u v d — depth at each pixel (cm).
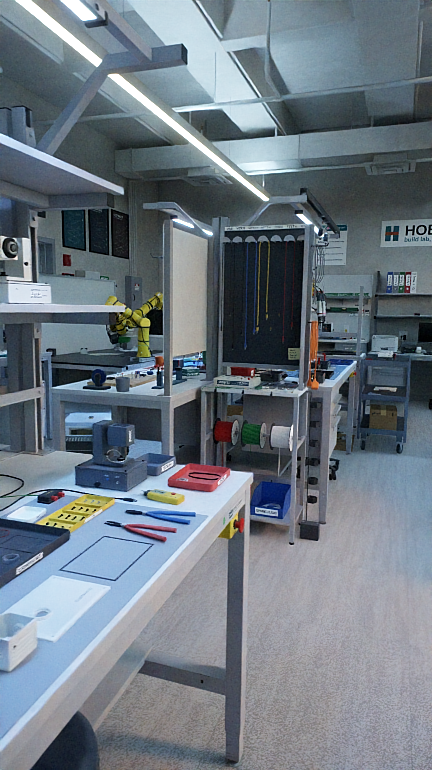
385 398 510.9
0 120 162.6
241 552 155.4
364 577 280.4
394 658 217.0
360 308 608.9
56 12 305.5
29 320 155.7
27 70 551.7
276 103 677.6
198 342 334.7
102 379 307.3
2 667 71.6
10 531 113.8
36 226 167.0
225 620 239.9
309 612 247.4
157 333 882.3
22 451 176.4
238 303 342.1
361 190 812.3
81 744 102.0
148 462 165.2
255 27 473.0
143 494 136.2
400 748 174.0
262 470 363.8
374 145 665.5
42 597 88.4
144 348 585.4
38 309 124.2
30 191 153.2
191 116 775.8
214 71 542.6
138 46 138.1
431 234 788.0
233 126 814.8
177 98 710.9
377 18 443.8
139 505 129.9
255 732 178.6
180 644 222.7
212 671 166.0
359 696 195.8
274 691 197.1
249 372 362.8
